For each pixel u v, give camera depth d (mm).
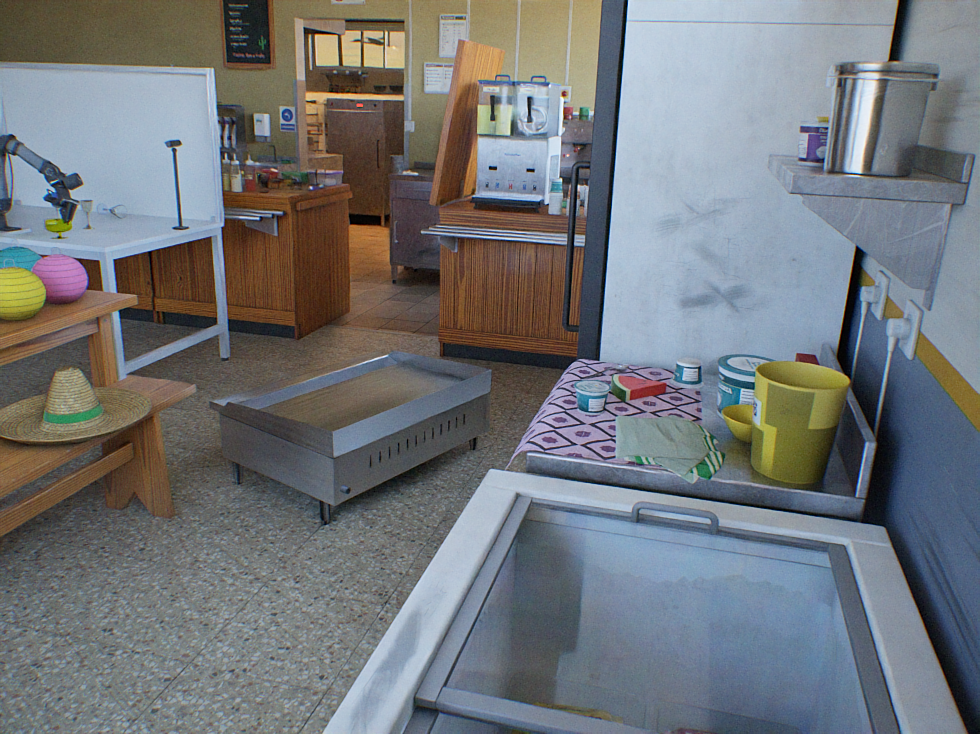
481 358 4859
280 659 2229
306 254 5094
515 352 4793
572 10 6357
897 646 972
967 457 1026
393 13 6709
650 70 1767
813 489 1325
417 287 6672
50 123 4576
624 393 1671
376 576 2632
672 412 1630
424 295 6414
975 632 935
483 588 1073
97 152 4548
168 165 4450
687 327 1911
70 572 2589
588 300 1955
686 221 1841
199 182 4428
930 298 1251
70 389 2523
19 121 4628
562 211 4616
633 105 1797
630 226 1876
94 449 3470
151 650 2245
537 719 849
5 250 2926
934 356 1212
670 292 1897
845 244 1771
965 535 1001
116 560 2665
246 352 4838
